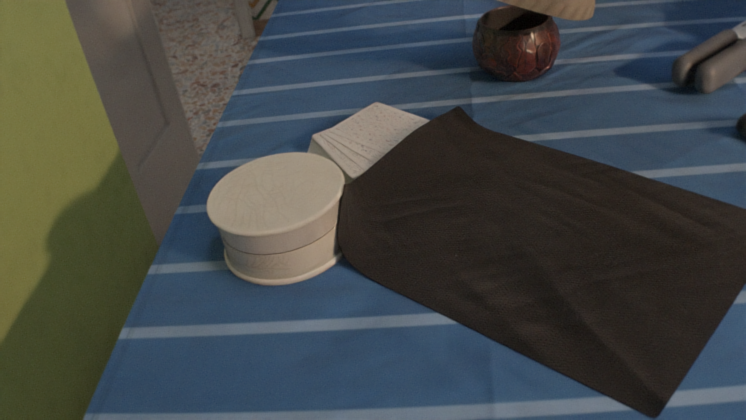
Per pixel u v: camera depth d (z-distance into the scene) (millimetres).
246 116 760
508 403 424
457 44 834
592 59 762
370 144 645
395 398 438
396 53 835
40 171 751
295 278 535
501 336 466
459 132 659
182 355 490
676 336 444
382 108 696
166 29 3496
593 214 552
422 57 818
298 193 539
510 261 522
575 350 448
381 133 658
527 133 660
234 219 523
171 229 613
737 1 844
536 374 439
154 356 493
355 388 449
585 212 556
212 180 667
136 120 1950
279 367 471
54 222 772
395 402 436
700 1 855
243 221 519
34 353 715
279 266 529
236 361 480
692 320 453
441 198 595
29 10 741
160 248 593
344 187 537
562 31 828
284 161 578
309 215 515
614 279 493
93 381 825
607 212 552
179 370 479
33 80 746
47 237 757
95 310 845
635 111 667
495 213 569
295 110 755
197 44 3269
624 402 411
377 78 790
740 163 581
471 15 899
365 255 547
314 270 538
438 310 492
